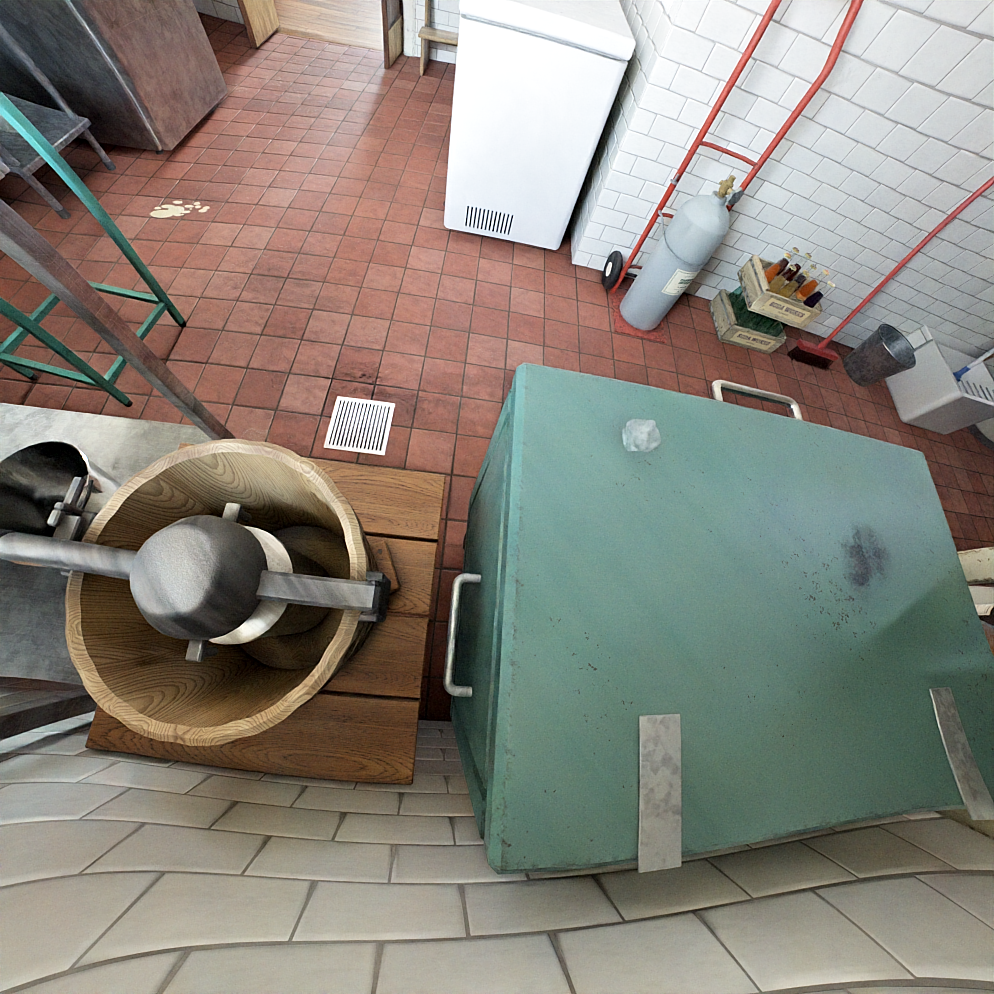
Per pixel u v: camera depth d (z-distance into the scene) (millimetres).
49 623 703
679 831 261
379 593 359
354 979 220
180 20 1425
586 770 269
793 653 335
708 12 848
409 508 706
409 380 1333
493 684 324
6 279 1175
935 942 277
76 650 288
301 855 347
